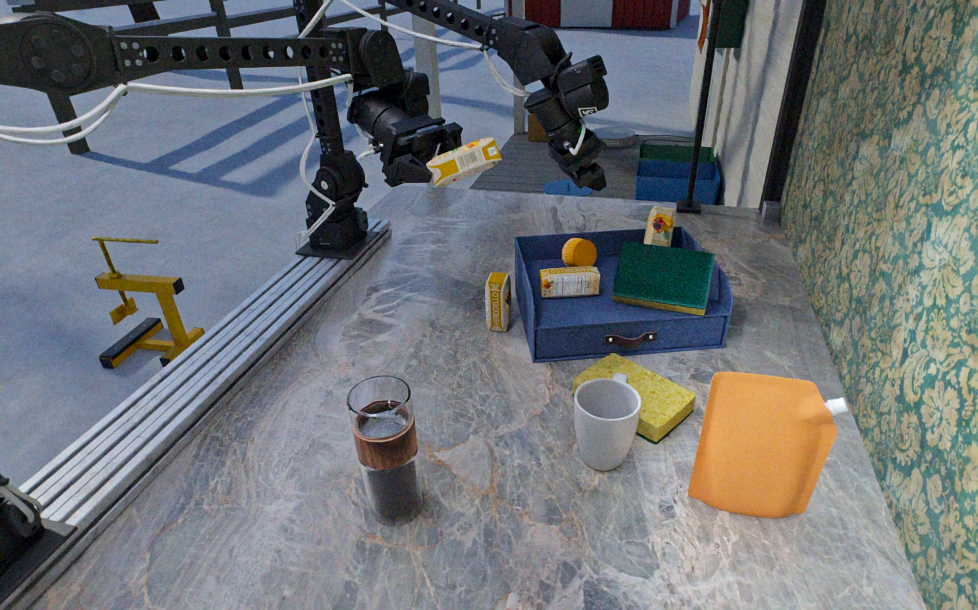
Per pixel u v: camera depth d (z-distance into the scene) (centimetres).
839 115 106.0
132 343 253.0
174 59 64.9
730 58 322.6
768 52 221.0
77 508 70.8
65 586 65.8
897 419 70.8
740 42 290.7
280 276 120.0
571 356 98.9
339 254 126.4
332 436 85.0
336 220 124.7
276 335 102.8
